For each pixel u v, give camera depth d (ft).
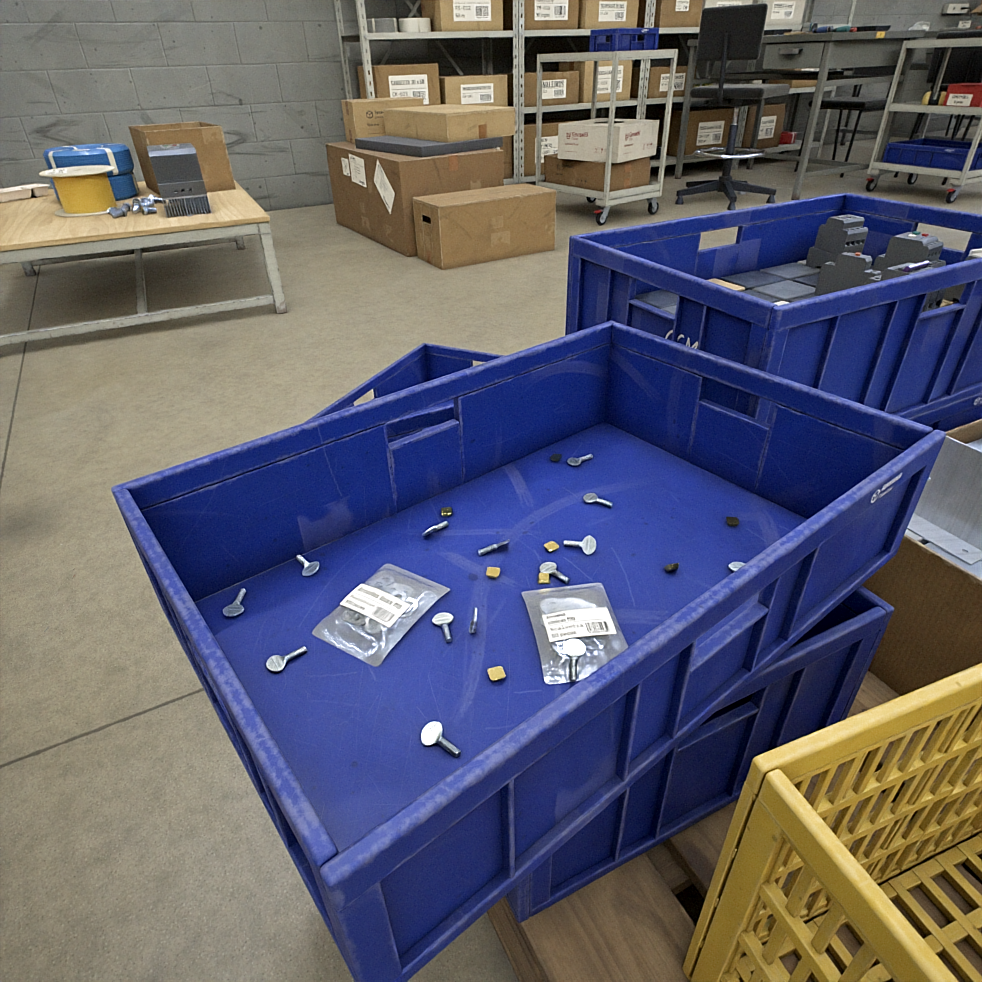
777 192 14.010
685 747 1.804
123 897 2.470
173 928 2.377
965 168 12.095
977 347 2.977
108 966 2.283
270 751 1.060
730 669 1.646
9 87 11.076
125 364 6.911
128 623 3.686
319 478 2.117
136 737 3.057
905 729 1.370
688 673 1.399
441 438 2.374
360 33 11.509
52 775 2.906
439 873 1.129
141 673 3.379
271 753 1.057
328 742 1.590
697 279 2.504
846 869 1.072
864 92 20.149
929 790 1.717
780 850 1.260
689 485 2.484
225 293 8.961
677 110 15.955
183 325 7.901
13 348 7.399
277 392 6.218
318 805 1.456
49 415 5.938
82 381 6.565
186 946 2.327
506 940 2.201
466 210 9.387
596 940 1.890
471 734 1.597
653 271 2.700
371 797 1.469
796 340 2.357
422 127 10.429
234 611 1.961
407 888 1.080
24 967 2.289
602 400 2.873
